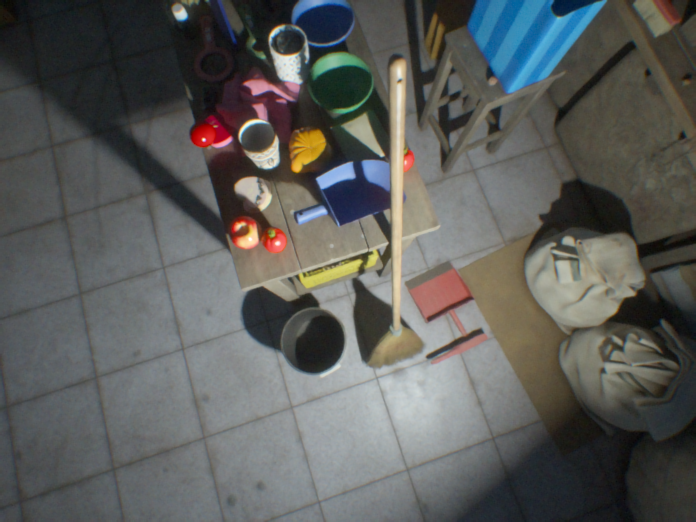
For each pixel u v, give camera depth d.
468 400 1.561
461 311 1.635
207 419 1.544
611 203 1.598
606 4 1.402
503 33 1.116
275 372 1.582
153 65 1.881
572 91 1.685
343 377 1.579
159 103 1.838
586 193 1.725
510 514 1.475
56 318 1.627
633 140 1.407
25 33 1.918
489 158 1.782
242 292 1.651
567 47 1.089
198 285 1.657
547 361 1.589
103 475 1.501
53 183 1.753
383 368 1.586
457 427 1.539
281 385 1.572
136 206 1.731
